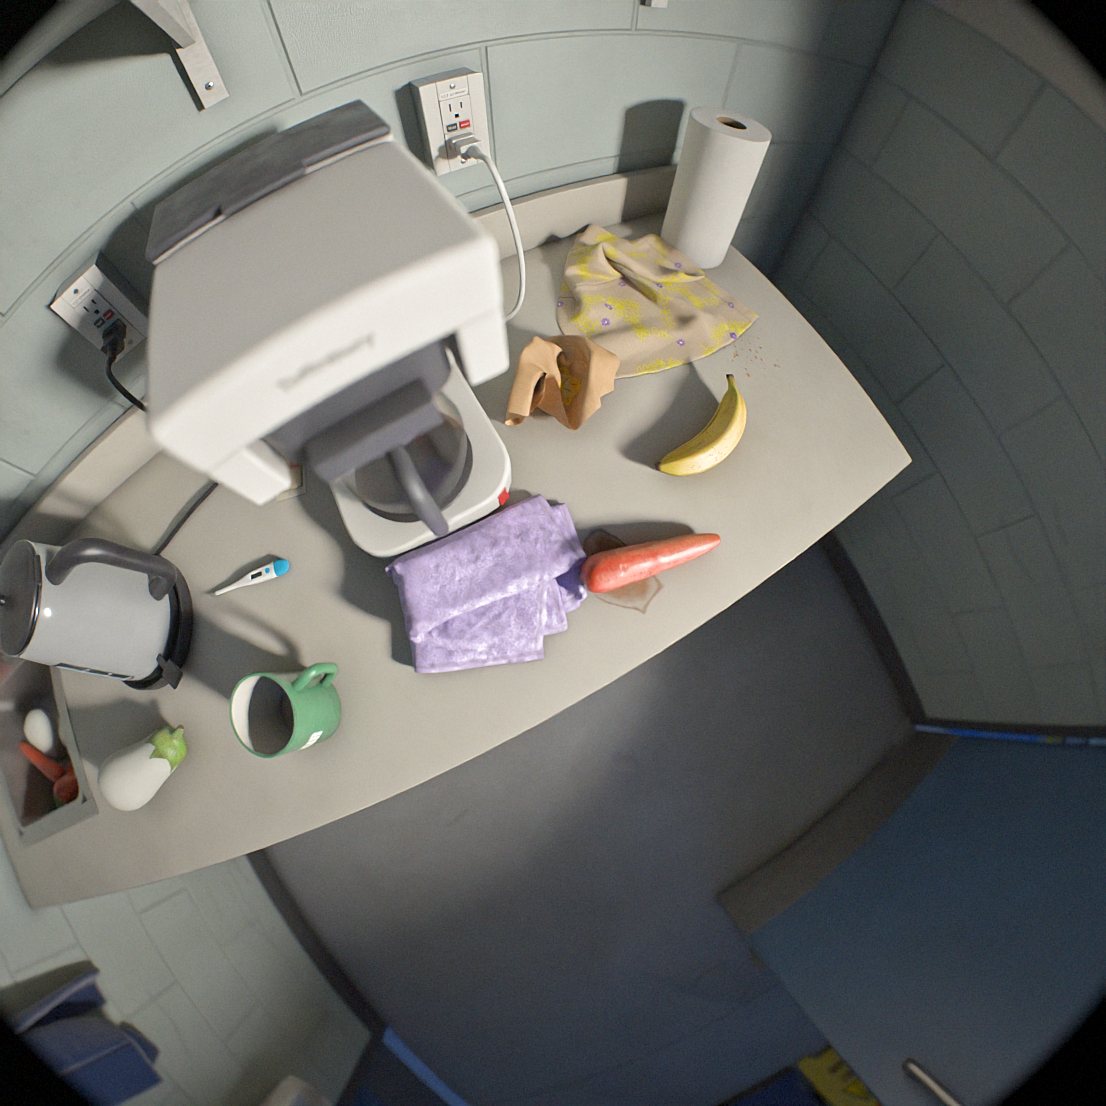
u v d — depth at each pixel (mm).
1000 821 557
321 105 265
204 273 170
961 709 944
